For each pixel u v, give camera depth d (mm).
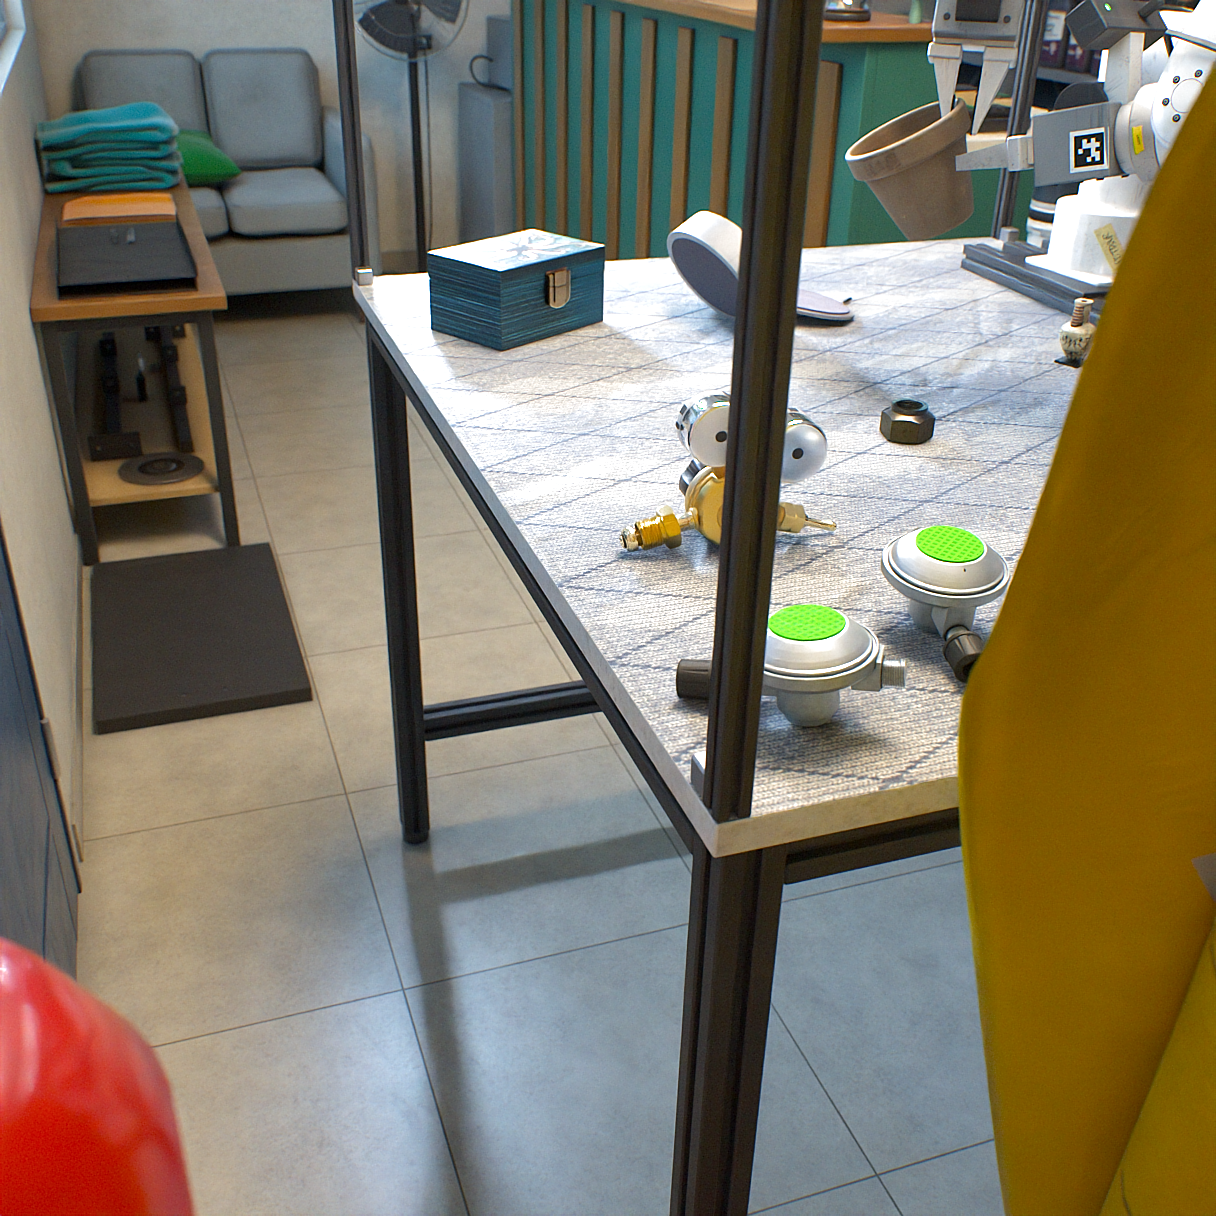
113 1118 294
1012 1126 596
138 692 2284
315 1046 1632
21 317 2307
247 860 1942
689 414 911
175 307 2565
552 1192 1455
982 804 523
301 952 1776
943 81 1176
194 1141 1505
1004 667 473
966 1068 1622
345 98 1493
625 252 3388
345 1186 1456
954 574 809
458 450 1152
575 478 1069
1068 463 411
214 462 2920
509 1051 1631
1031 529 423
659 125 3055
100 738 2211
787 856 725
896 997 1725
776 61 499
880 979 1753
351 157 1525
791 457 934
